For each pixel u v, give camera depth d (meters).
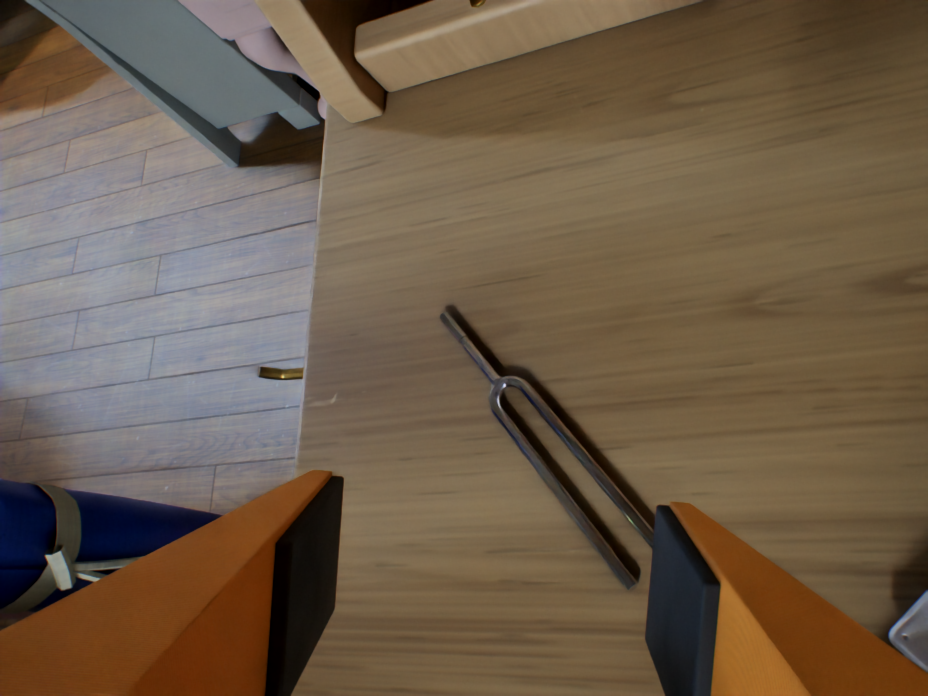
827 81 0.299
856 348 0.268
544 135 0.345
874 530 0.251
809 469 0.263
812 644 0.082
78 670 0.066
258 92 1.474
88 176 1.822
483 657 0.291
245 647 0.093
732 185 0.302
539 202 0.336
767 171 0.298
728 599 0.097
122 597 0.080
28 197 1.894
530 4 0.332
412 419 0.332
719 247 0.297
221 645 0.085
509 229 0.339
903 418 0.256
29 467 1.626
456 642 0.297
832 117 0.294
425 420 0.329
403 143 0.377
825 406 0.267
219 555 0.093
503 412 0.311
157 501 1.458
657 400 0.291
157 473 1.478
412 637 0.304
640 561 0.277
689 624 0.105
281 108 1.517
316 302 0.372
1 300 1.823
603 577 0.281
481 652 0.292
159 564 0.089
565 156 0.337
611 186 0.324
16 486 0.448
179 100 1.504
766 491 0.267
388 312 0.353
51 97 1.972
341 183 0.387
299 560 0.107
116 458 1.532
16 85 2.052
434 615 0.303
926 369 0.257
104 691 0.063
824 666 0.077
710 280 0.295
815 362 0.272
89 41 1.354
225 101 1.502
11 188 1.933
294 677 0.110
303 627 0.113
